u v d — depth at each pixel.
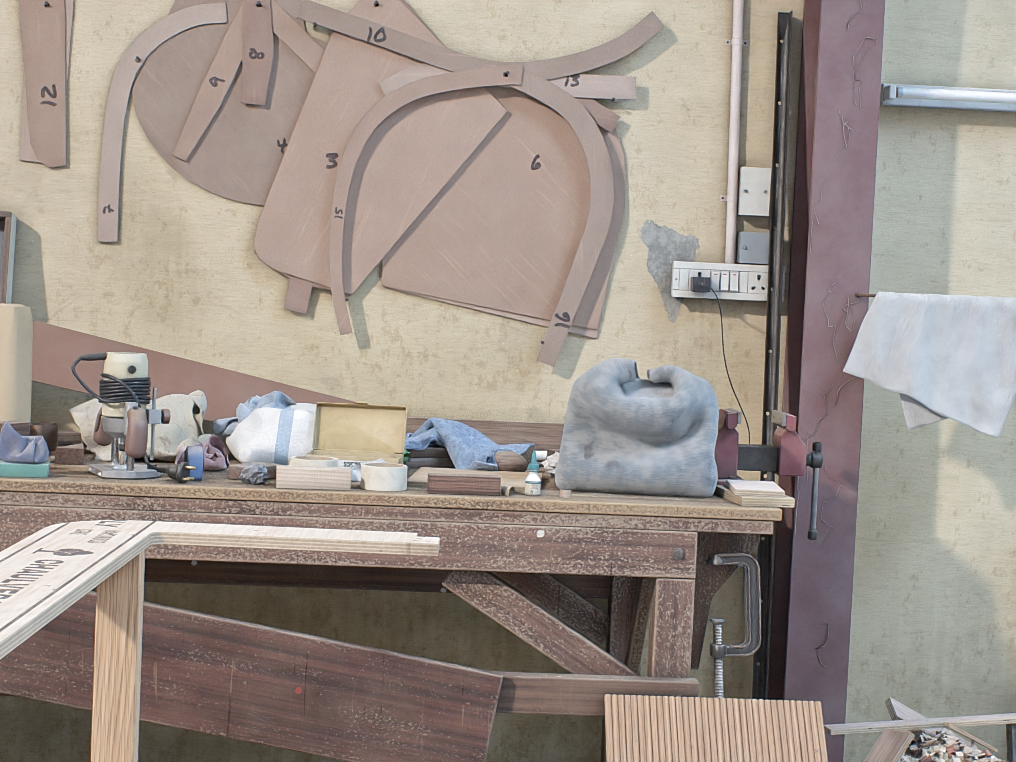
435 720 3.770
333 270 4.616
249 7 4.598
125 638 2.750
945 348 4.466
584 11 4.660
